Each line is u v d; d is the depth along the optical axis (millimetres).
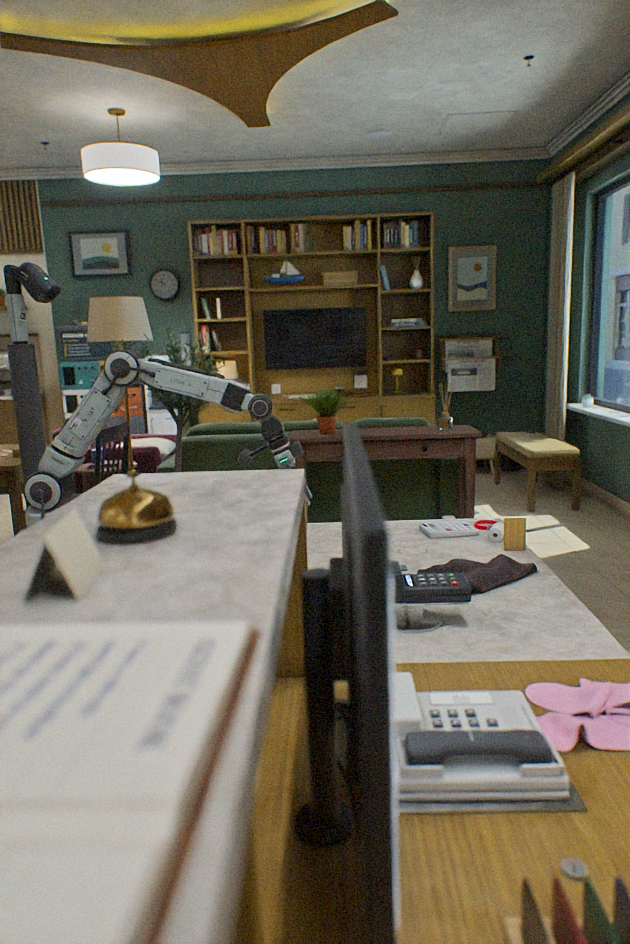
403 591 1253
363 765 458
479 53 4014
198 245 6139
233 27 3571
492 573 1463
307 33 3454
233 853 295
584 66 4283
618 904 578
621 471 4827
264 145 5705
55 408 6669
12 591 578
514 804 788
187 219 6315
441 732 827
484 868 700
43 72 4078
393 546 1772
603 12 3575
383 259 6335
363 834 472
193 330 6504
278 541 692
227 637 441
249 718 370
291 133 5402
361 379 6530
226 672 393
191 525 765
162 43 3732
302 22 3541
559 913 571
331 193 6233
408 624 1274
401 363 6510
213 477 1034
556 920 580
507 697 962
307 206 6275
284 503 853
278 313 6352
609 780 829
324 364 6433
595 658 1135
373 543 427
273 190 6254
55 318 6507
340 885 685
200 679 385
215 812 298
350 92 4556
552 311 5566
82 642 442
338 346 6399
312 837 739
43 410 6604
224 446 3870
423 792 796
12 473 3357
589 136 4506
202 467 3898
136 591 566
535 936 551
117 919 222
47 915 225
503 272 6353
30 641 447
